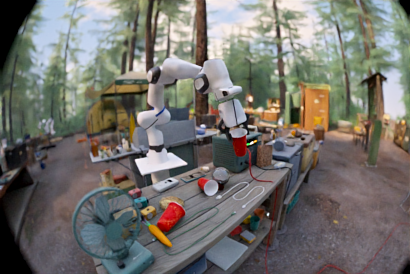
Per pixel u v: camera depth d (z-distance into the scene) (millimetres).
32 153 2764
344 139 5295
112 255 261
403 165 2096
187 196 772
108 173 1495
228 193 796
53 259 603
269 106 9052
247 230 1090
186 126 2067
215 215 622
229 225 557
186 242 468
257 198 733
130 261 309
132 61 10970
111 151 1511
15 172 940
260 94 14756
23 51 4028
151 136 1094
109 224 270
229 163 1043
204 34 4486
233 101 639
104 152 1467
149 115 1046
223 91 601
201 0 4157
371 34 5565
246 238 970
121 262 283
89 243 228
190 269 628
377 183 1816
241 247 917
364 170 2422
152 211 583
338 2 6951
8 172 824
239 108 663
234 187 856
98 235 257
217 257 826
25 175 1427
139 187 1977
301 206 1778
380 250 669
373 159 2493
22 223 680
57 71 8467
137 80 3915
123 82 3615
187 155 2182
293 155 1317
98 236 239
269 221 1167
